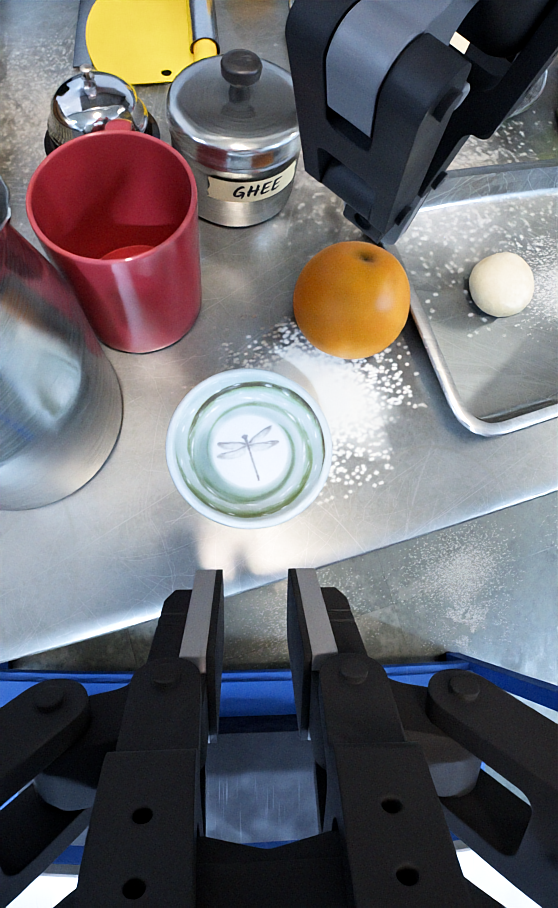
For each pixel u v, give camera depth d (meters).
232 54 0.250
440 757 0.079
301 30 0.062
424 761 0.061
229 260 0.333
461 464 0.323
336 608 0.114
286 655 1.097
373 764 0.061
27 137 0.334
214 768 0.801
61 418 0.203
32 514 0.280
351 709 0.077
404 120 0.064
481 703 0.078
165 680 0.081
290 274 0.337
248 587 0.288
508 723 0.074
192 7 0.356
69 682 0.081
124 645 1.055
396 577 1.170
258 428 0.298
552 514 1.261
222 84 0.273
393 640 1.136
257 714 0.923
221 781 0.798
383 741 0.071
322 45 0.062
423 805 0.055
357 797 0.056
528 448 0.333
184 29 0.370
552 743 0.069
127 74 0.353
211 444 0.292
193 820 0.053
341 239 0.349
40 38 0.358
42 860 0.068
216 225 0.337
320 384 0.320
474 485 0.321
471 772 0.079
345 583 1.150
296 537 0.298
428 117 0.064
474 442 0.328
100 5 0.366
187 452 0.285
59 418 0.202
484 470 0.325
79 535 0.281
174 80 0.273
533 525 1.247
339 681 0.084
